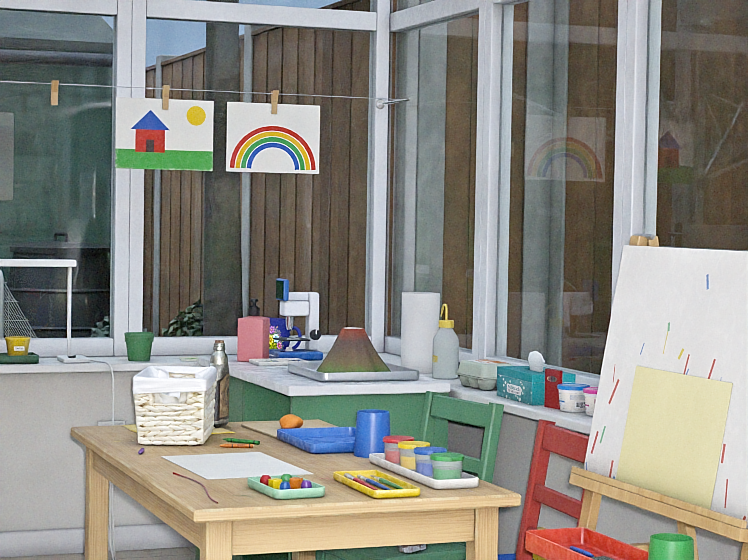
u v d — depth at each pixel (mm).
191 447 3430
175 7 5141
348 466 3208
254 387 4544
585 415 3788
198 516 2707
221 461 3234
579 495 4085
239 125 4982
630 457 2809
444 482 2952
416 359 4738
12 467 4979
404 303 4758
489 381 4284
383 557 3565
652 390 2782
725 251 2655
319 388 4152
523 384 4018
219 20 5194
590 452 2941
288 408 4582
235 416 4624
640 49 3918
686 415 2672
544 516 4263
